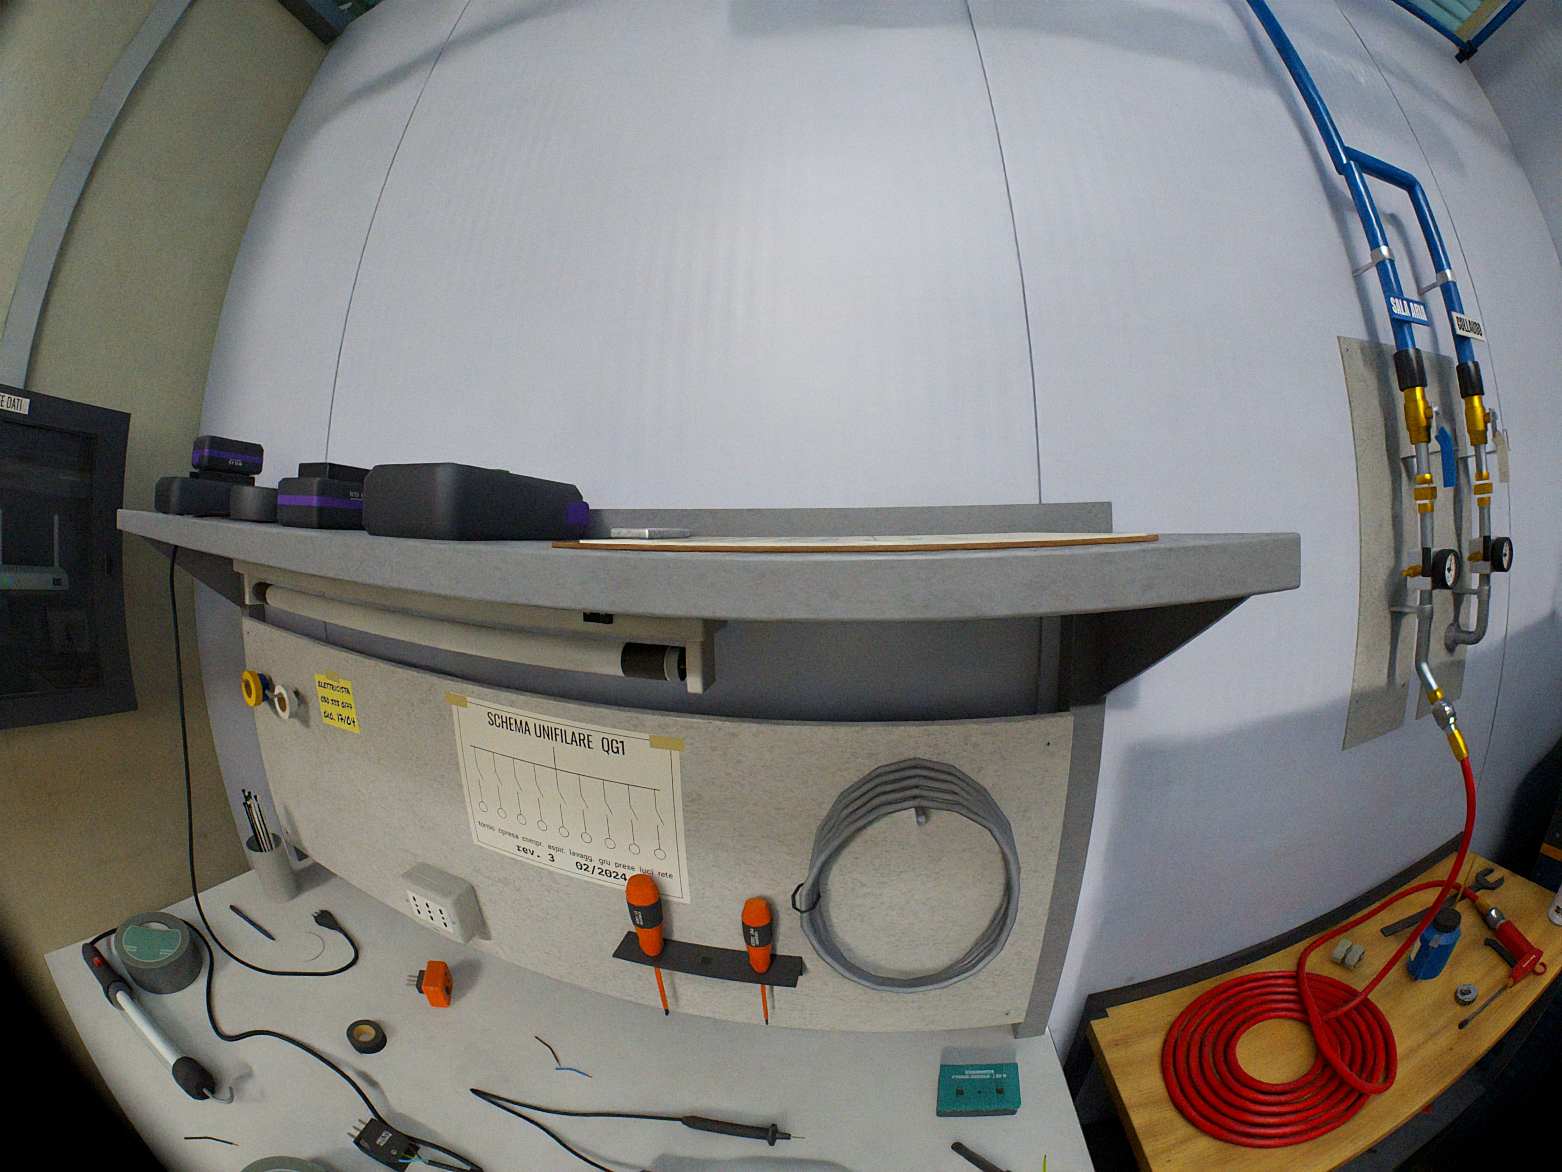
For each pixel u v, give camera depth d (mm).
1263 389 508
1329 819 435
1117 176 549
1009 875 378
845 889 436
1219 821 459
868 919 430
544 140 623
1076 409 526
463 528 296
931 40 590
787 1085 356
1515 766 364
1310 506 489
